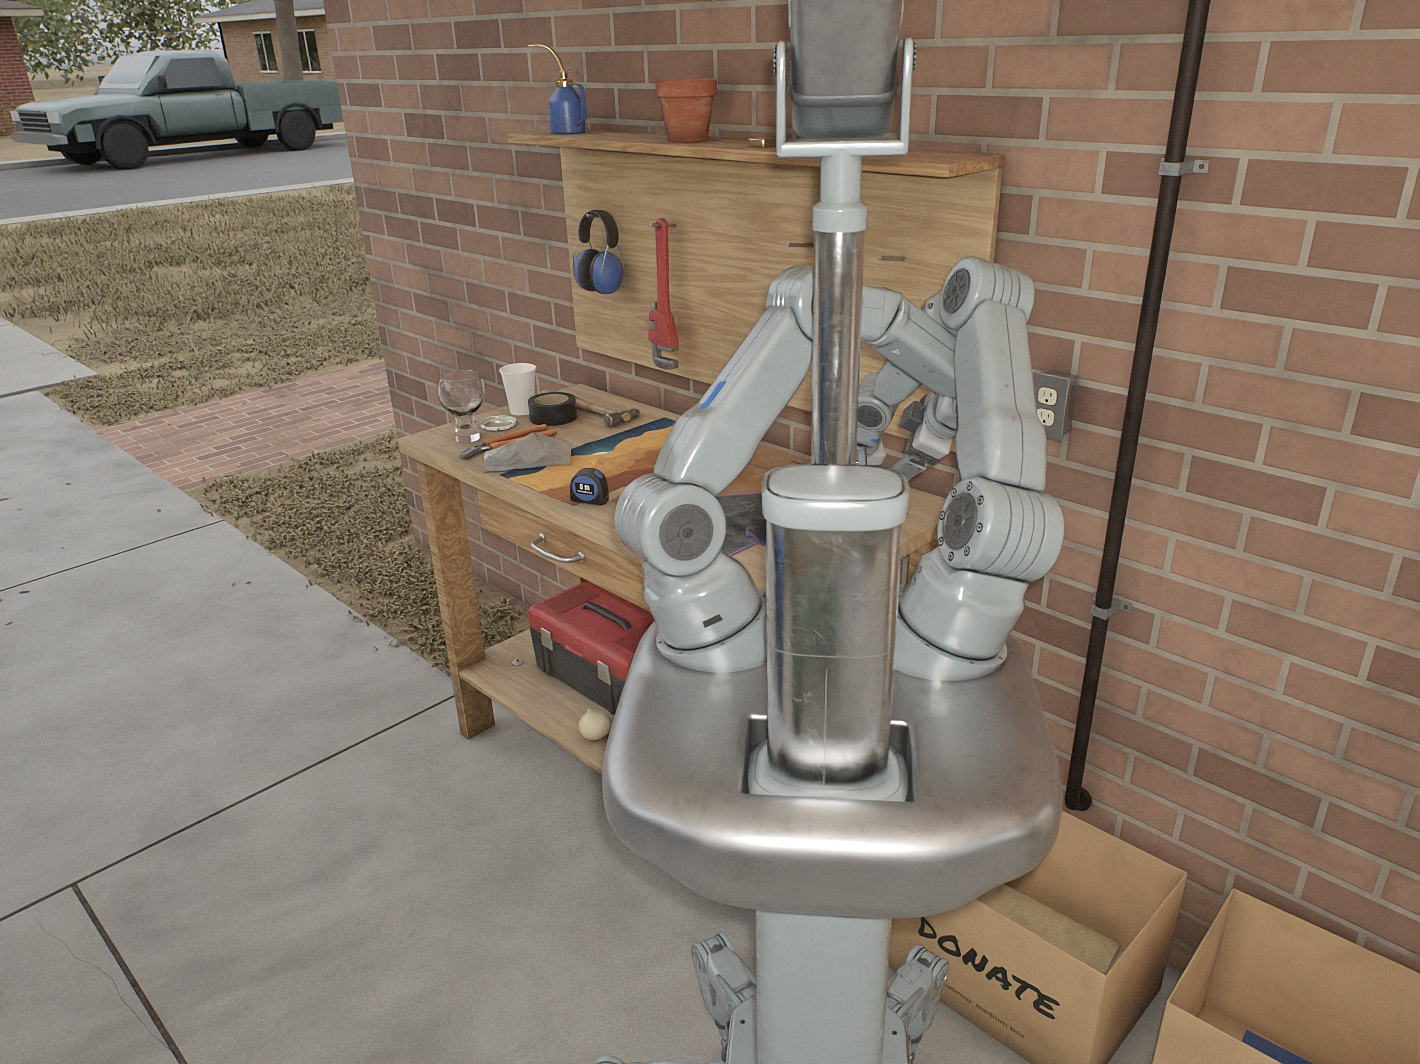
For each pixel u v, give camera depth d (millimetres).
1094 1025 1732
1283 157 1450
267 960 2133
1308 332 1500
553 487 2135
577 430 2445
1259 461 1609
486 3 2563
